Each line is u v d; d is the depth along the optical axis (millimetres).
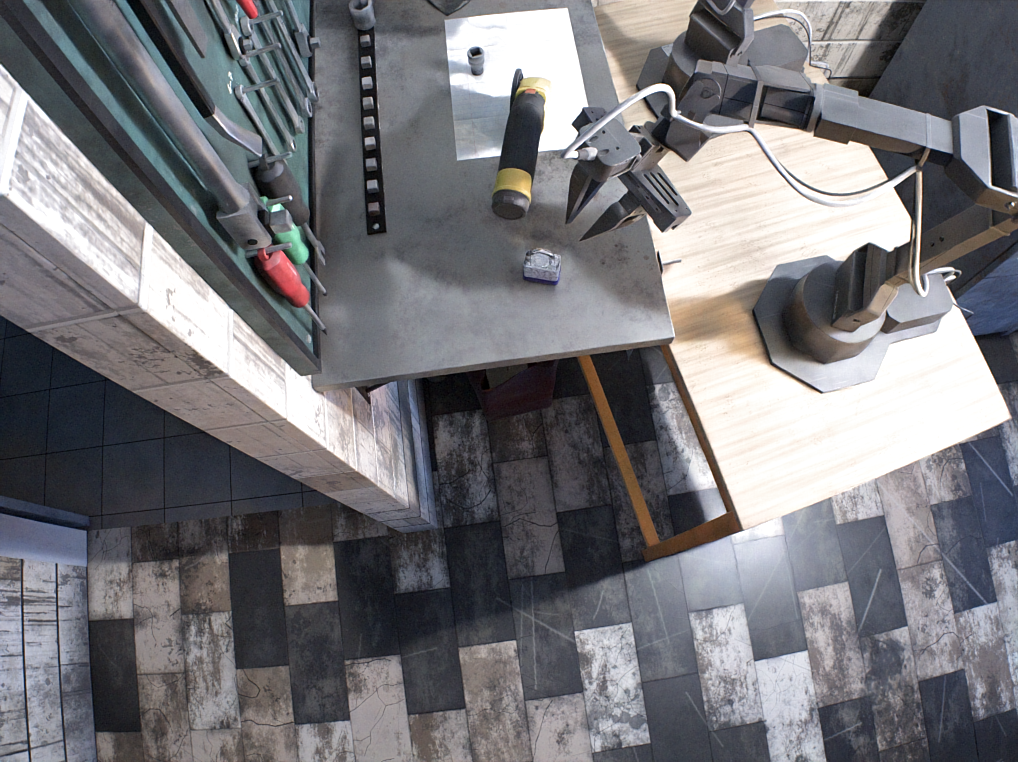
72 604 1638
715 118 1090
